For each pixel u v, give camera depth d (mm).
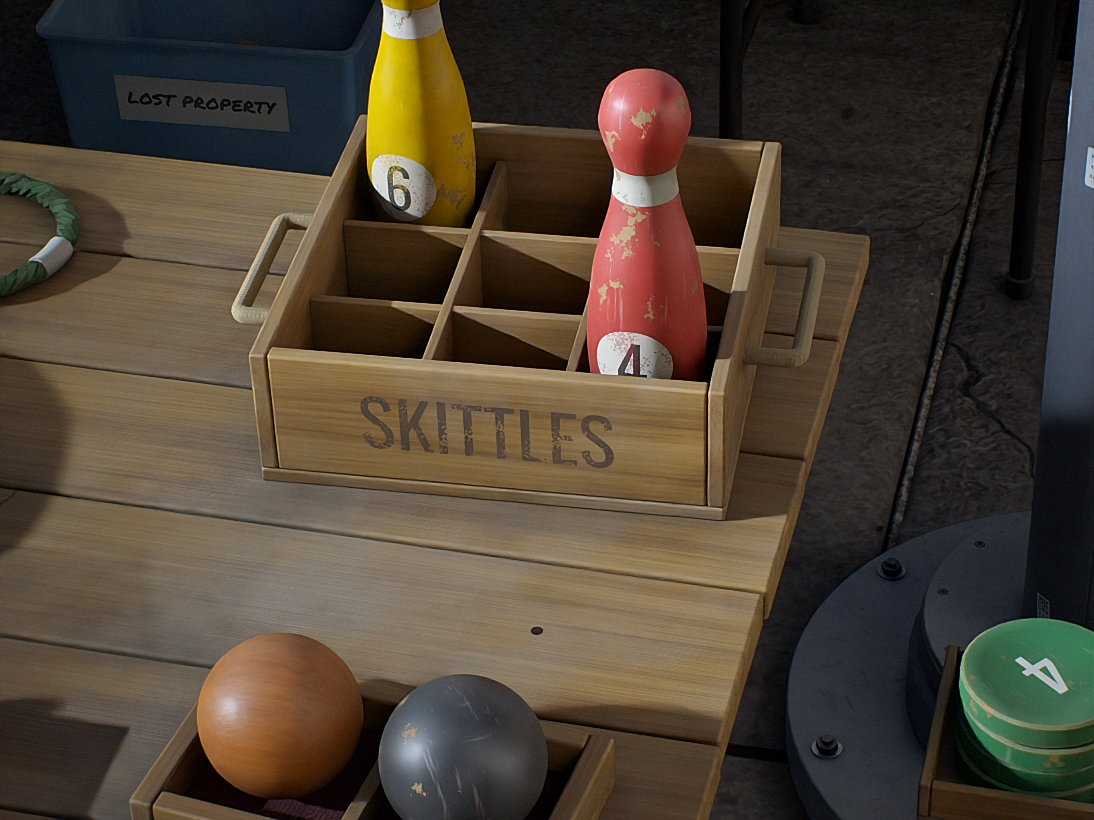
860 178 3160
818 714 2366
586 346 1507
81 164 1795
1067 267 2075
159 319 1647
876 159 3192
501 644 1400
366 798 1279
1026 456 2727
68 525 1489
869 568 2522
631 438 1452
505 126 1650
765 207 1569
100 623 1423
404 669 1387
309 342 1554
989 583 2354
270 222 1731
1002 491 2684
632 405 1439
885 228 3073
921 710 2312
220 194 1760
